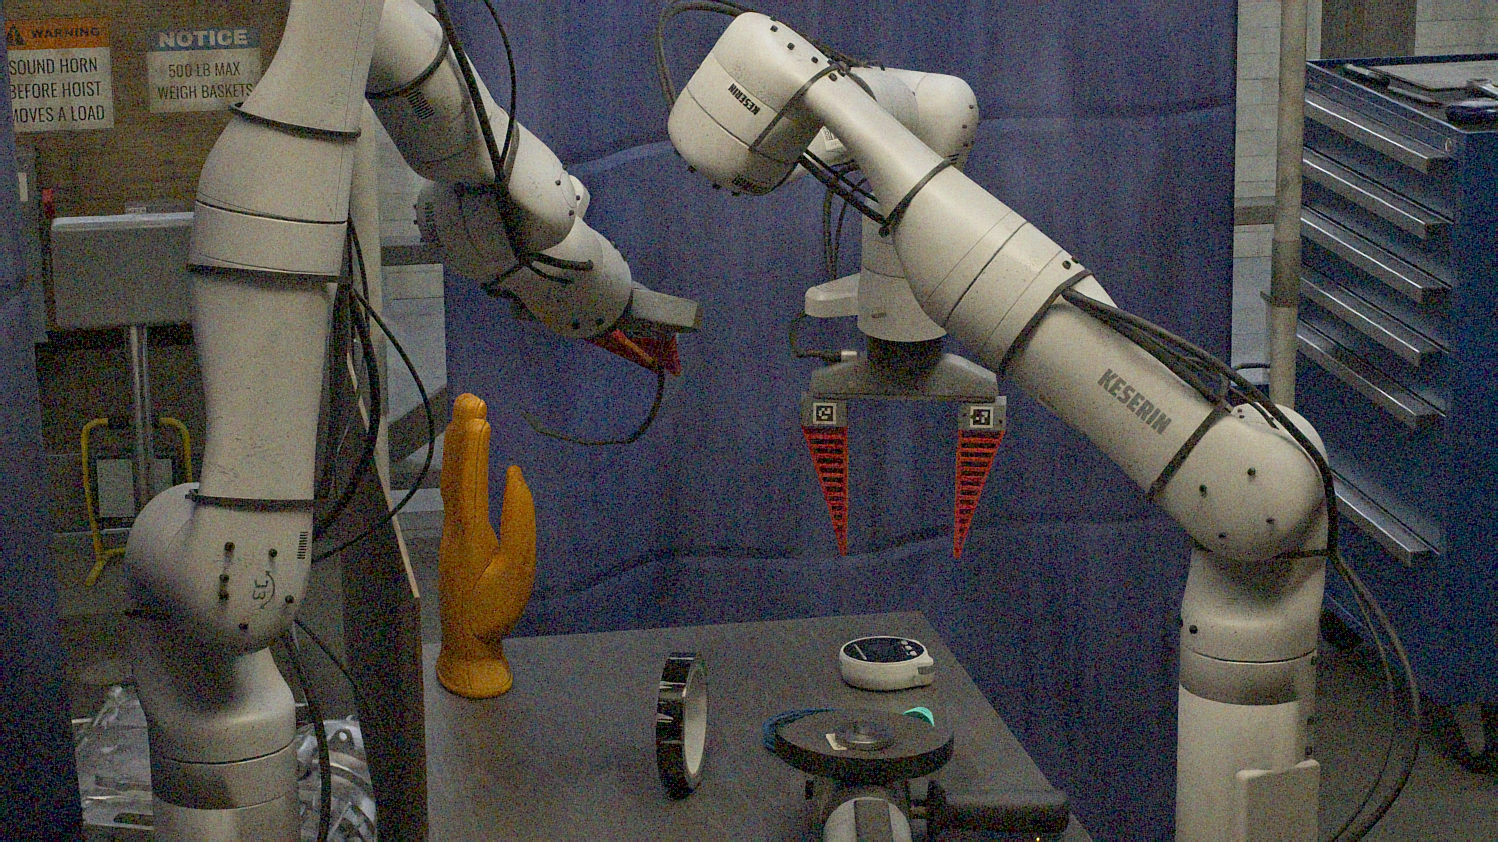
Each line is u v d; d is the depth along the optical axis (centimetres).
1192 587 227.3
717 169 224.8
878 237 257.8
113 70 586.9
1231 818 225.8
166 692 207.7
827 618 290.0
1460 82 511.9
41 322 584.4
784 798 249.0
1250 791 224.3
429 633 563.4
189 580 201.5
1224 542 220.1
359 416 243.3
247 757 206.7
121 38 585.8
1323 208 523.5
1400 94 502.6
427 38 211.5
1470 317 473.0
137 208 588.2
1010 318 220.9
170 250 477.0
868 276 259.9
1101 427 221.2
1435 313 480.2
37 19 582.1
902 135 224.2
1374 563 510.1
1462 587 483.5
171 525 204.4
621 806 247.8
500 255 224.2
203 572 201.4
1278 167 347.6
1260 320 2168.0
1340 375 510.4
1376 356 504.3
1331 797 487.2
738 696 270.8
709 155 224.5
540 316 237.1
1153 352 218.6
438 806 248.1
